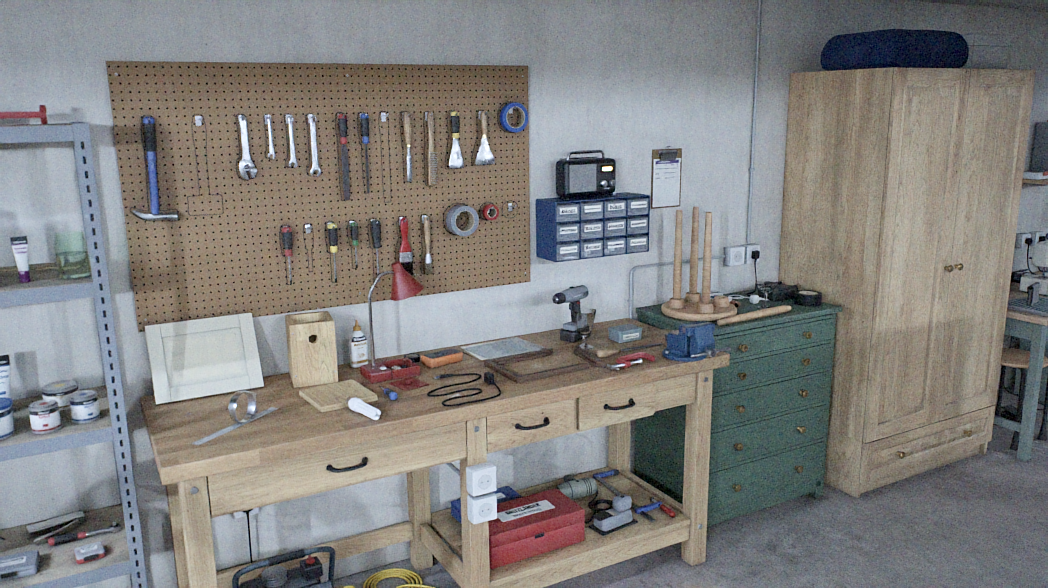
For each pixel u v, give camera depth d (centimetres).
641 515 330.0
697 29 358.8
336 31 285.1
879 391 373.7
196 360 274.2
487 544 279.5
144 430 279.4
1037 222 511.3
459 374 290.7
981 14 448.4
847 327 377.2
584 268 353.9
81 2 247.5
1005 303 408.8
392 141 299.7
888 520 363.4
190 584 235.3
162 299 272.0
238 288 283.2
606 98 343.1
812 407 371.4
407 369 289.3
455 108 309.0
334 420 251.1
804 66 393.1
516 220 330.6
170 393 267.7
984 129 374.9
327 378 284.7
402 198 305.6
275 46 276.4
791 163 394.6
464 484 274.5
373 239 299.7
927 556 334.2
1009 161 388.5
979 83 366.9
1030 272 508.2
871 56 357.9
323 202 291.7
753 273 402.6
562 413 284.5
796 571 324.9
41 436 226.9
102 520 266.5
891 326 369.6
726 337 337.1
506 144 322.1
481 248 325.4
